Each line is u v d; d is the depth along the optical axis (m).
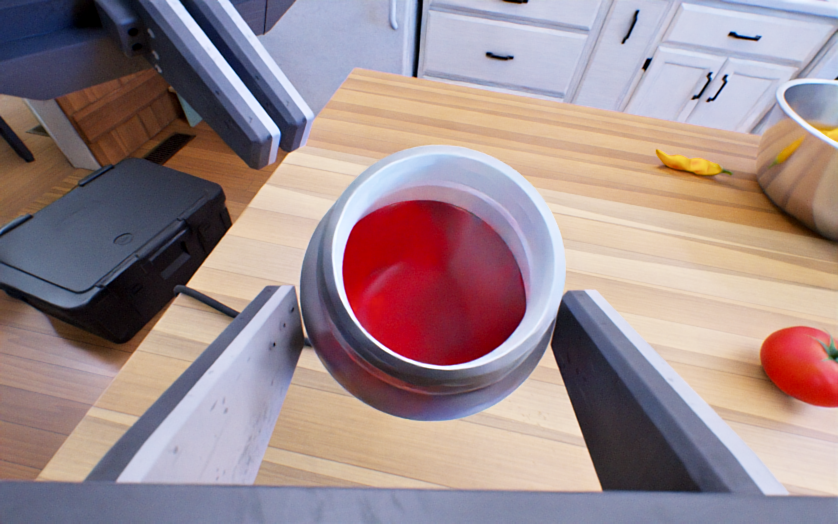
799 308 0.340
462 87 0.590
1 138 1.803
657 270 0.356
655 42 1.456
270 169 1.829
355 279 0.121
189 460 0.054
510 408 0.255
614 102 1.638
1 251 1.052
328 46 1.528
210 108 0.118
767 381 0.286
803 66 1.428
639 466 0.059
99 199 1.224
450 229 0.129
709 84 1.526
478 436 0.241
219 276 0.306
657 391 0.059
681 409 0.056
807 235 0.414
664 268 0.359
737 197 0.451
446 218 0.130
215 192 1.305
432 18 1.521
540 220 0.080
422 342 0.117
